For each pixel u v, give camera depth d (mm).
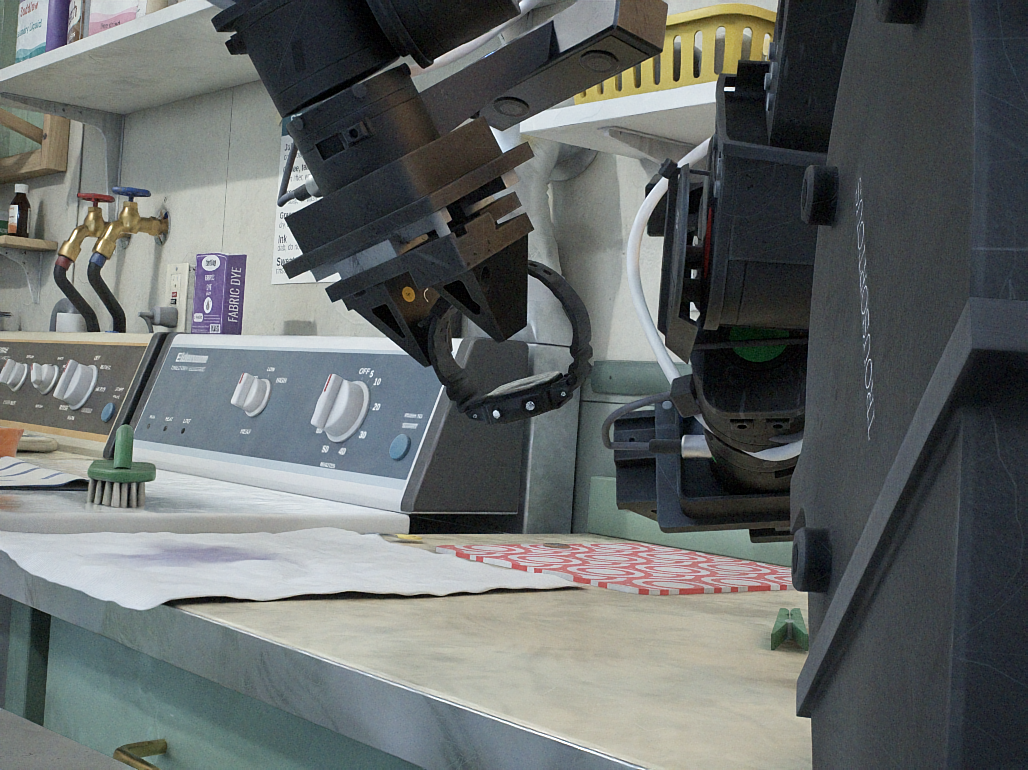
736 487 646
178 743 898
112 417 2001
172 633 841
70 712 1028
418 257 585
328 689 709
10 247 2724
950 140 104
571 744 572
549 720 606
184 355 1917
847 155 150
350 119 594
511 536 1416
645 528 1444
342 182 604
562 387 621
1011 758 93
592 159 1560
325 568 1037
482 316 605
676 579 1114
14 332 2433
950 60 106
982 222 96
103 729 984
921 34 117
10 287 2890
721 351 578
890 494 110
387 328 658
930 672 99
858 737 123
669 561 1244
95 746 992
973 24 100
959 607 94
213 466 1735
